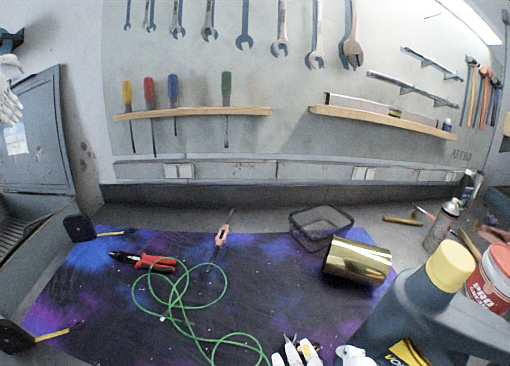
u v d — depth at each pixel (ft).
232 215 2.124
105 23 1.253
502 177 2.677
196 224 1.946
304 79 1.722
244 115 1.870
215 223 1.980
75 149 1.936
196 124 1.881
